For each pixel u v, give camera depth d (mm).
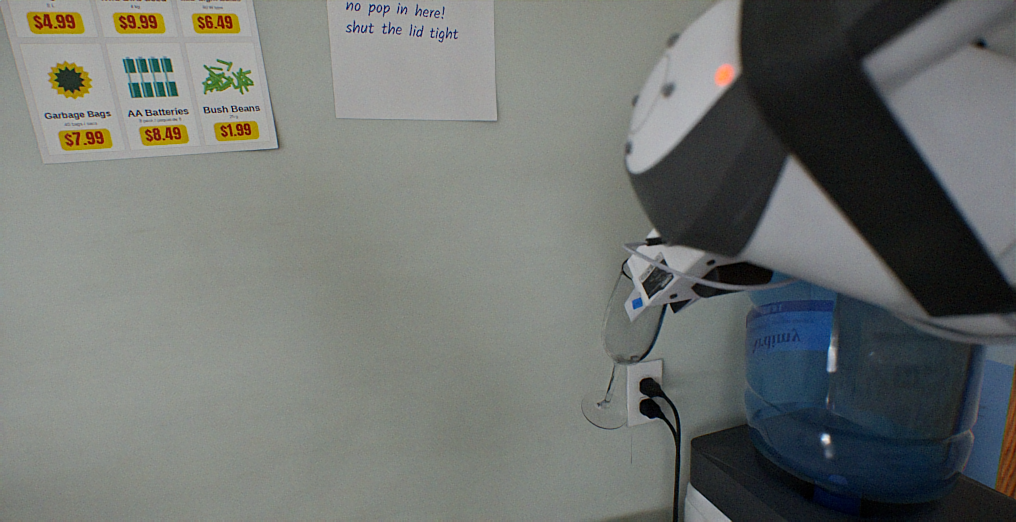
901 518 625
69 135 528
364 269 653
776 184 146
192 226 580
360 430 689
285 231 614
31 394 557
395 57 620
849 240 155
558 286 751
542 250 732
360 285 655
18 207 525
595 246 760
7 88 506
